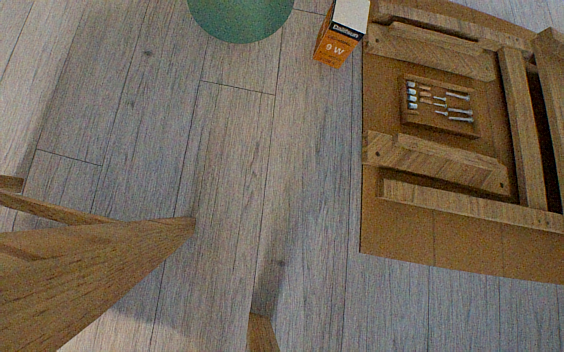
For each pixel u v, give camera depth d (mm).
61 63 525
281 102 495
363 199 439
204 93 501
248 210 443
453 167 430
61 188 455
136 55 526
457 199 399
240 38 521
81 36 542
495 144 463
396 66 509
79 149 474
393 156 437
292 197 448
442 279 406
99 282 116
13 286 65
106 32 543
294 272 416
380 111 484
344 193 448
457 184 430
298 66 515
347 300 403
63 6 567
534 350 365
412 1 554
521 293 392
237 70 514
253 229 434
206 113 490
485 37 479
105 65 522
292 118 486
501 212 387
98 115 492
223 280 414
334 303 402
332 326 393
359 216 437
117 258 135
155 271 418
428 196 404
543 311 381
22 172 464
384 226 427
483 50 521
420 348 379
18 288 67
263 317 390
